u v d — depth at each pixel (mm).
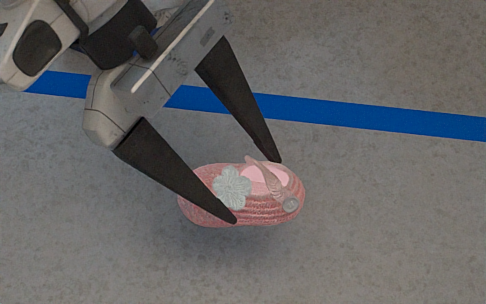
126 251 719
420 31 805
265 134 585
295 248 721
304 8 814
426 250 721
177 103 773
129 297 704
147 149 520
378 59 793
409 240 724
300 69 788
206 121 767
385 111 772
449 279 711
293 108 772
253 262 716
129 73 458
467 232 728
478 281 711
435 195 740
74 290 706
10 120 766
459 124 767
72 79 782
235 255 718
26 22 435
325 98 776
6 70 432
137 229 727
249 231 727
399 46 798
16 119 766
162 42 464
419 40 801
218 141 759
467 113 771
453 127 766
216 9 475
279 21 808
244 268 714
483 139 761
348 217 732
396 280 711
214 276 711
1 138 759
